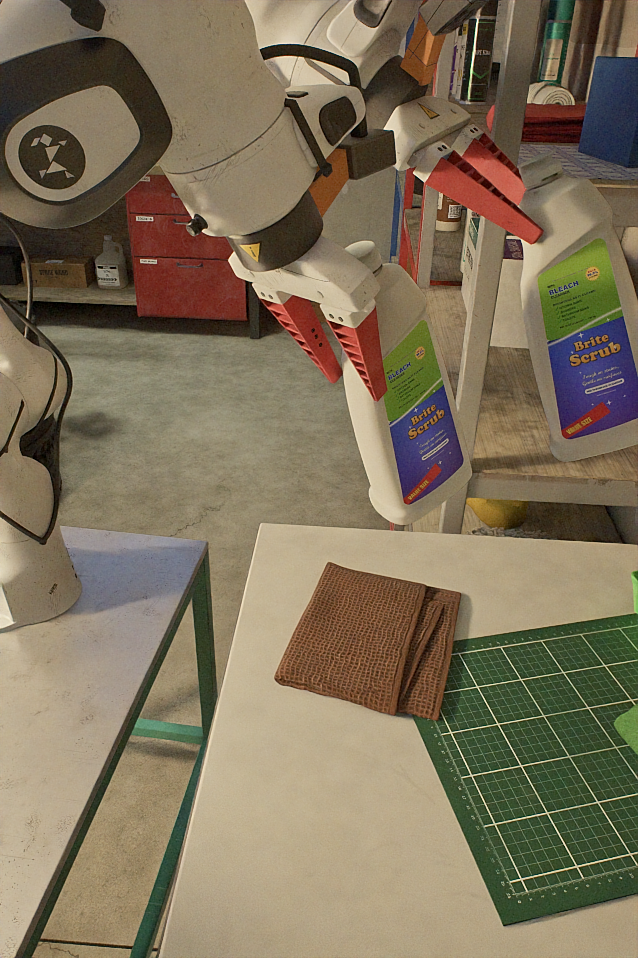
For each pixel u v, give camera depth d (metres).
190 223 0.458
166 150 0.409
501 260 0.878
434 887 0.593
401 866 0.607
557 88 1.371
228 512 2.634
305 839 0.625
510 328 1.432
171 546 1.295
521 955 0.550
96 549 1.282
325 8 0.563
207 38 0.379
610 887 0.593
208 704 1.486
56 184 0.390
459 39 2.029
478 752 0.703
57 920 1.412
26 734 0.942
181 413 3.310
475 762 0.693
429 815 0.648
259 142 0.421
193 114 0.403
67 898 1.448
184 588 1.197
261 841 0.623
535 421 1.170
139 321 4.349
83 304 4.593
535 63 2.718
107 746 0.929
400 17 0.566
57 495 1.086
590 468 1.044
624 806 0.657
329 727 0.728
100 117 0.374
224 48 0.386
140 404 3.379
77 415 3.267
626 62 0.930
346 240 4.450
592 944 0.558
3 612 1.112
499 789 0.669
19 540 1.058
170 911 0.572
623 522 1.605
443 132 0.590
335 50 0.564
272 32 0.578
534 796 0.663
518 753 0.703
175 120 0.402
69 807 0.855
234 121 0.410
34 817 0.843
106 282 4.239
